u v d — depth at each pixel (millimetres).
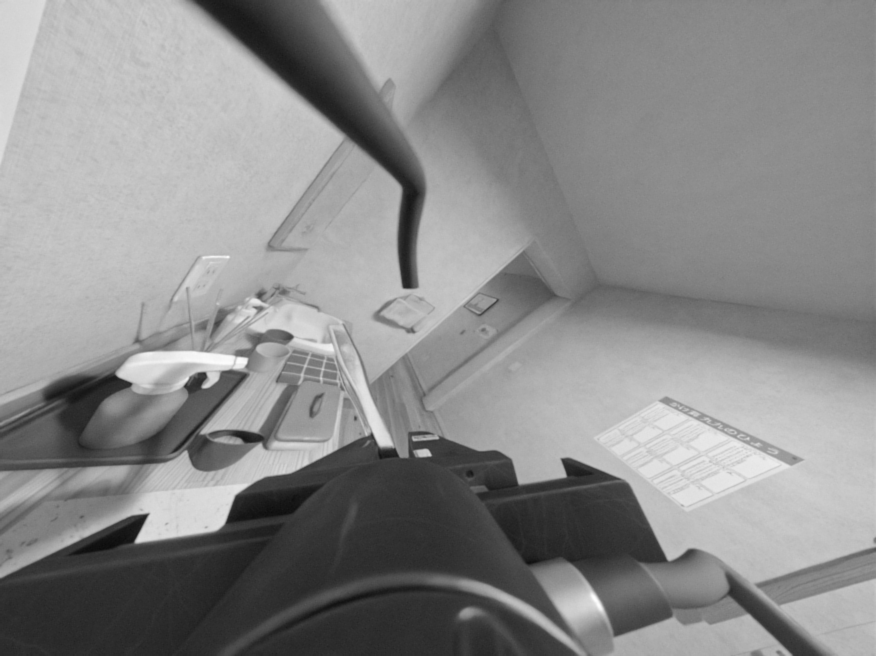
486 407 1579
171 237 217
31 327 168
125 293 222
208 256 289
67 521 171
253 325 522
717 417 824
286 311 778
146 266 218
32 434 198
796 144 479
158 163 157
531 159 844
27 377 199
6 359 171
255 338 514
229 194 240
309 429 326
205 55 134
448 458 67
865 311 706
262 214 331
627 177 753
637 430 953
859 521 561
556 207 1018
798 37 374
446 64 527
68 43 93
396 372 2266
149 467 224
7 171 104
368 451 94
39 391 206
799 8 353
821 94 409
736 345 905
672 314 1133
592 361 1265
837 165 473
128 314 249
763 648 548
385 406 1591
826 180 502
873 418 627
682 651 612
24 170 108
